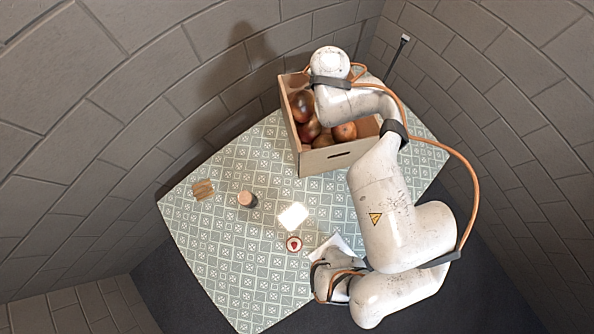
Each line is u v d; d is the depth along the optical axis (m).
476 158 1.151
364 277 0.268
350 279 0.398
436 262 0.203
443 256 0.195
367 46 1.370
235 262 0.789
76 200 0.525
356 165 0.252
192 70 0.610
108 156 0.555
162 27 0.398
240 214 0.860
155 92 0.555
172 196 0.883
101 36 0.291
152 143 0.715
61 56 0.248
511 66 0.604
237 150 0.959
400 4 0.895
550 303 0.919
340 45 1.134
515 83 0.631
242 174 0.920
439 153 0.950
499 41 0.585
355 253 0.799
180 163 0.979
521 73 0.579
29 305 0.513
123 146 0.591
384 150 0.241
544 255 0.861
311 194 0.888
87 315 0.771
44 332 0.502
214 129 0.996
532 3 0.386
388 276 0.245
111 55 0.343
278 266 0.786
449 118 1.198
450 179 1.551
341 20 0.912
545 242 0.825
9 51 0.167
